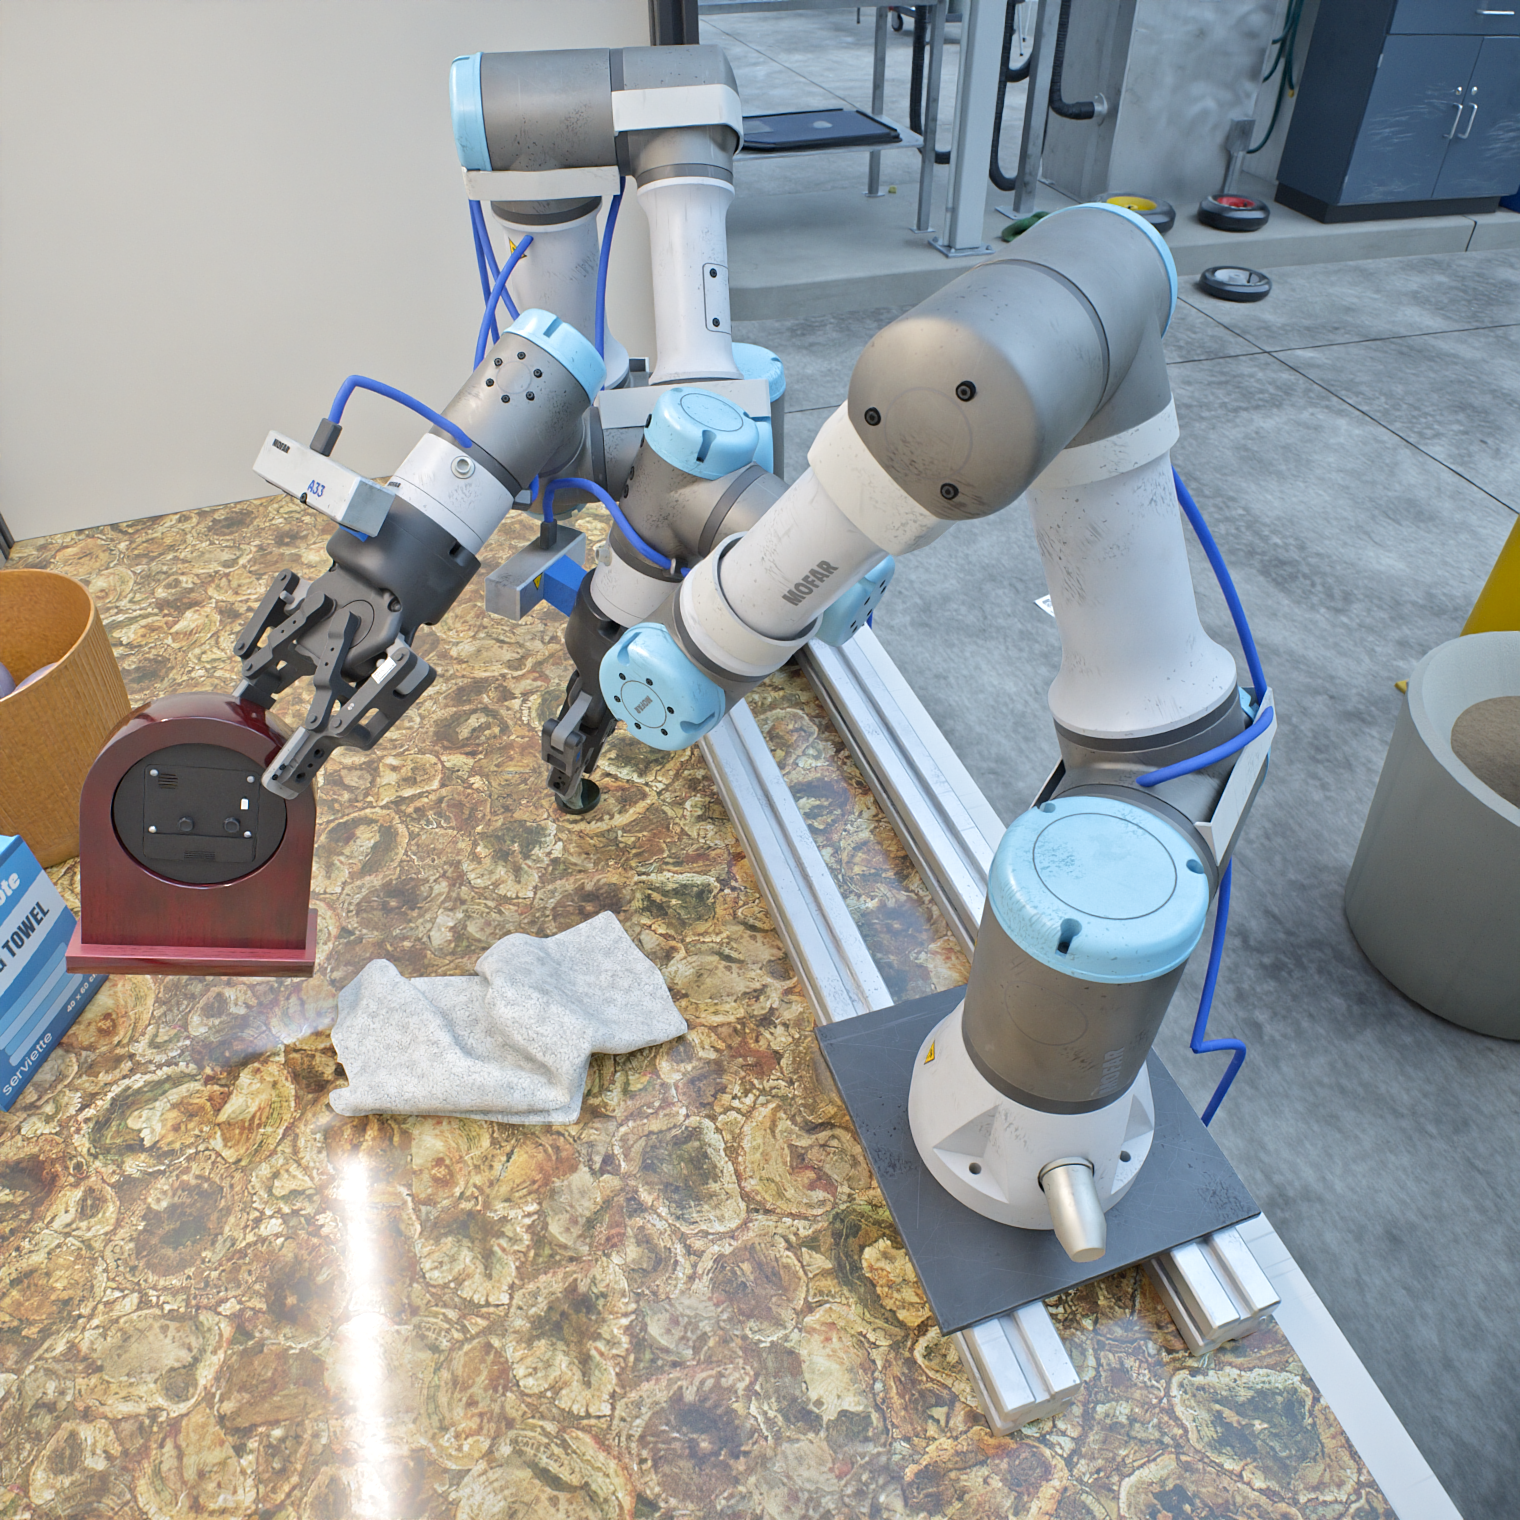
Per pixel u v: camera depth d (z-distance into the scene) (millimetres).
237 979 715
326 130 992
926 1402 523
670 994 706
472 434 595
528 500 627
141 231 995
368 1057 654
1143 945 421
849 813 826
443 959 727
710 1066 666
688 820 822
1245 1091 1482
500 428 598
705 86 643
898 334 361
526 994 639
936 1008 641
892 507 399
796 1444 510
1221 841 498
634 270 1169
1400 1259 1302
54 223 967
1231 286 3699
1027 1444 508
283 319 1088
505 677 953
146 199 980
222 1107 645
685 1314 556
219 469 1164
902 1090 601
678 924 749
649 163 664
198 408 1116
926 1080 562
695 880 778
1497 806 1295
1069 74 4143
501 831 815
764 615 481
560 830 816
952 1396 525
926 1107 558
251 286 1058
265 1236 586
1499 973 1423
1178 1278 534
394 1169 616
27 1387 524
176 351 1074
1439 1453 1139
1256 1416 514
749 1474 501
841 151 3666
